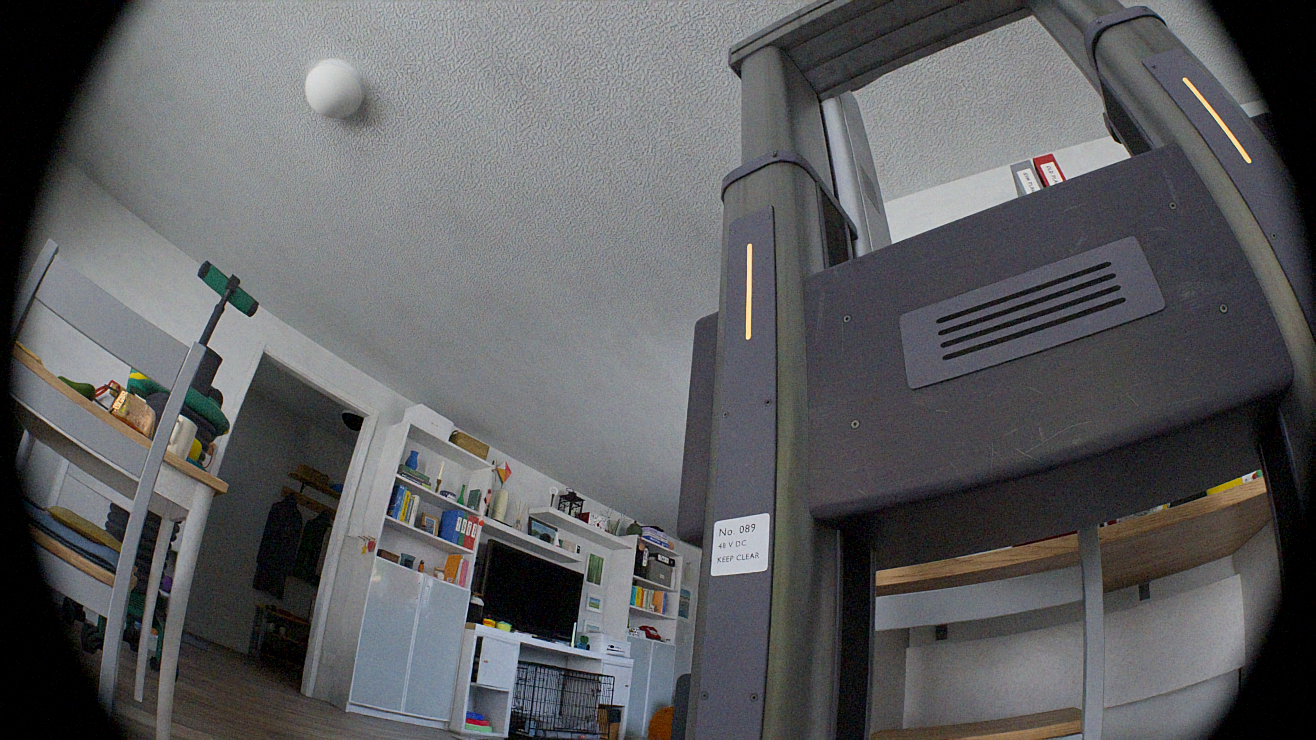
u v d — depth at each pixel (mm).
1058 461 228
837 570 306
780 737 244
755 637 277
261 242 2638
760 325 379
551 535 4926
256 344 3122
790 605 280
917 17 529
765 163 459
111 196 2231
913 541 333
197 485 954
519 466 4860
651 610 5382
